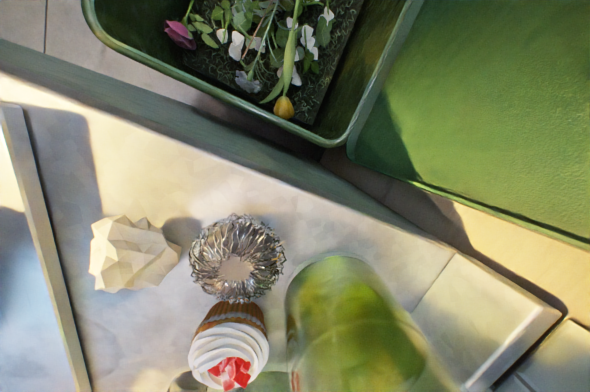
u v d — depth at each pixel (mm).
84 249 158
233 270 143
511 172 172
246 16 473
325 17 498
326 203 168
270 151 390
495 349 150
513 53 197
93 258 123
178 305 186
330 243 181
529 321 139
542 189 152
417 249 195
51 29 774
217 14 477
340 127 450
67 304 167
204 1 483
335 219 174
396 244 190
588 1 159
